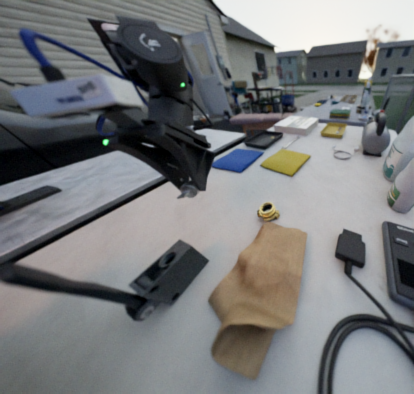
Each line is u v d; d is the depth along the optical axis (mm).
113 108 134
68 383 138
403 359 145
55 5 2089
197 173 234
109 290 132
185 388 135
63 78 128
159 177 431
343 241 230
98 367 146
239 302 175
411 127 317
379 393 130
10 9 1845
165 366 145
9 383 139
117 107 133
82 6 2281
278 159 485
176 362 147
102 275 216
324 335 160
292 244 224
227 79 4910
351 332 157
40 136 737
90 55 2436
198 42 3422
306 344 155
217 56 4352
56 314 180
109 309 183
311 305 182
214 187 387
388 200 315
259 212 284
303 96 8714
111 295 132
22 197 350
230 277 201
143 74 175
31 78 2046
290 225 281
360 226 276
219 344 141
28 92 119
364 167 455
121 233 275
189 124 228
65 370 145
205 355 150
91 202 343
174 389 134
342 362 145
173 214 312
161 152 218
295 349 152
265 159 495
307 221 288
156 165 207
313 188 374
